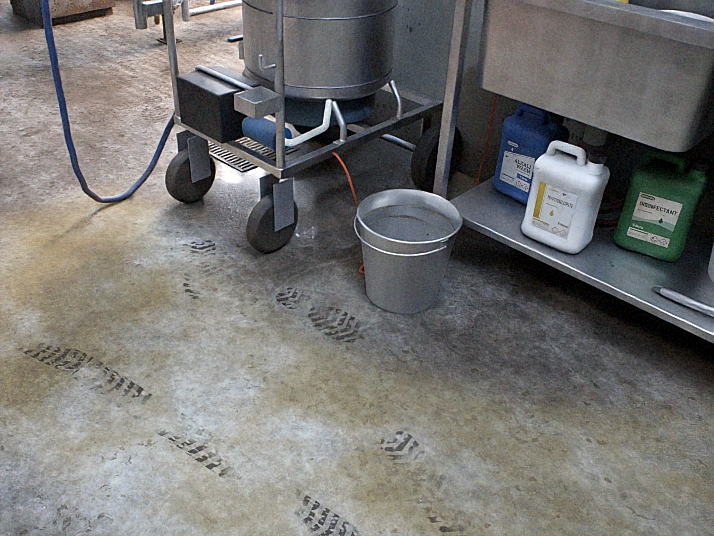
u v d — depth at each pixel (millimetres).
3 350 1834
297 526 1442
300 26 2058
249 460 1574
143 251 2230
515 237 2013
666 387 1819
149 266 2165
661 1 1885
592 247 1986
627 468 1598
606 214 2141
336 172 2722
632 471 1592
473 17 2439
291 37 2084
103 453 1574
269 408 1705
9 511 1444
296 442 1622
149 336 1901
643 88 1604
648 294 1813
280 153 2034
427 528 1450
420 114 2465
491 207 2148
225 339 1904
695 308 1747
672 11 1770
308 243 2306
